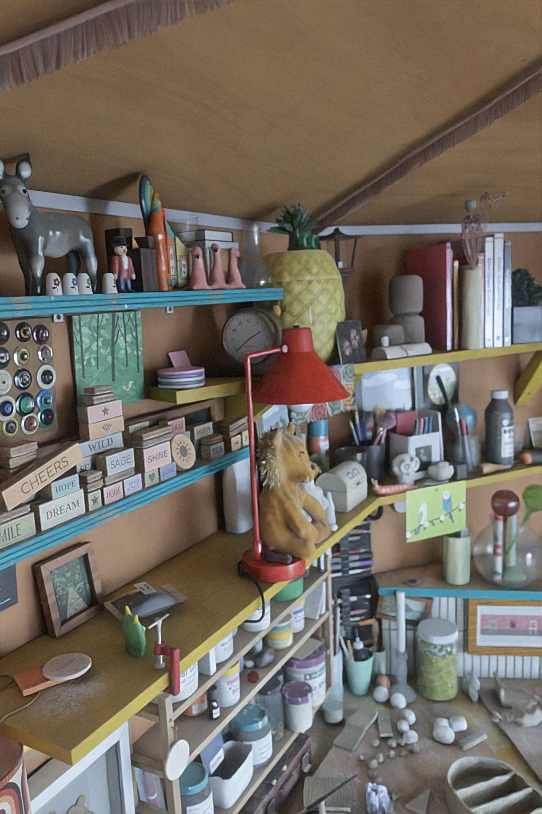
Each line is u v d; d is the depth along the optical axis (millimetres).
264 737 1392
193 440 1201
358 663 1782
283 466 1118
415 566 1903
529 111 1214
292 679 1585
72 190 982
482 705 1744
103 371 1069
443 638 1738
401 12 767
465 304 1547
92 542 1075
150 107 806
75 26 585
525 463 1768
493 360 1873
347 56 835
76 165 902
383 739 1615
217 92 822
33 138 790
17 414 922
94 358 1049
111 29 586
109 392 1009
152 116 831
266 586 1113
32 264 828
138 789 1202
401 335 1524
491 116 1157
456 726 1623
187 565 1217
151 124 852
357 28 773
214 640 964
